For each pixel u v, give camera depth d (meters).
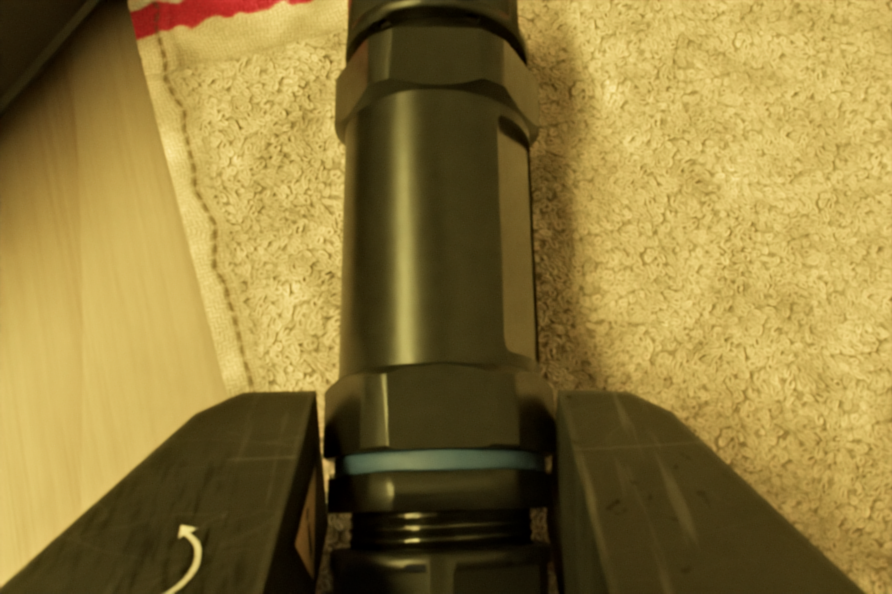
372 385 0.093
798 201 0.138
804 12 0.150
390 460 0.091
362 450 0.092
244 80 0.138
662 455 0.091
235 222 0.130
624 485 0.086
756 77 0.145
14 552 0.117
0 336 0.126
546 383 0.105
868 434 0.126
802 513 0.122
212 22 0.141
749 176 0.139
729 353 0.129
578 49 0.144
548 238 0.133
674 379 0.127
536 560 0.093
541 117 0.139
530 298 0.109
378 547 0.092
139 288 0.130
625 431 0.095
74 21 0.136
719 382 0.127
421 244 0.098
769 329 0.130
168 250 0.132
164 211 0.134
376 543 0.092
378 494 0.090
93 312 0.128
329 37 0.141
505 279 0.102
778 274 0.133
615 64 0.144
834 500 0.123
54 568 0.072
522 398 0.096
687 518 0.082
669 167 0.138
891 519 0.122
